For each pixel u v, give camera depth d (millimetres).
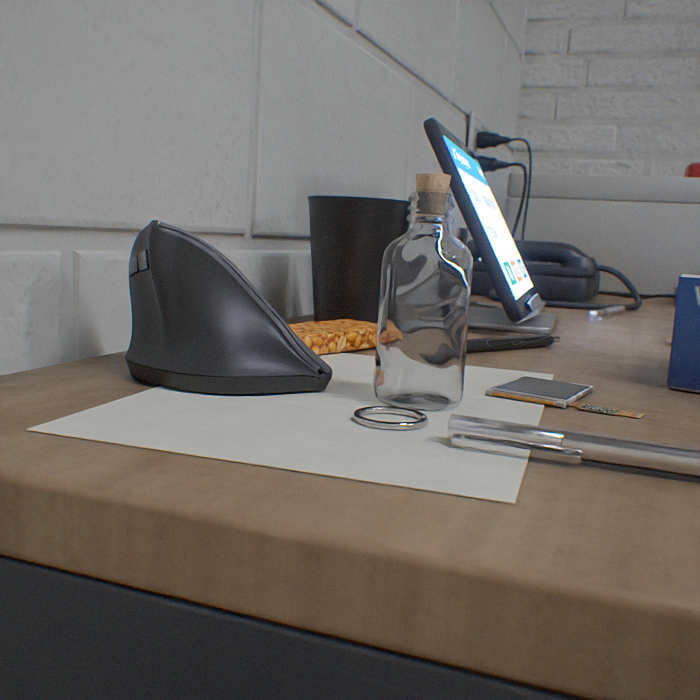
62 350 419
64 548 225
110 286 445
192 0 493
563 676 178
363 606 194
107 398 329
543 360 505
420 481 239
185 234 359
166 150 483
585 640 175
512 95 1610
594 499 233
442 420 321
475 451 277
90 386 351
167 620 215
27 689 236
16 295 377
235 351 346
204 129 521
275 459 254
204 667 212
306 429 294
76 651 228
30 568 231
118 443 262
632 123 1619
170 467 241
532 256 1048
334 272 569
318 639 199
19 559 235
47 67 382
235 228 575
